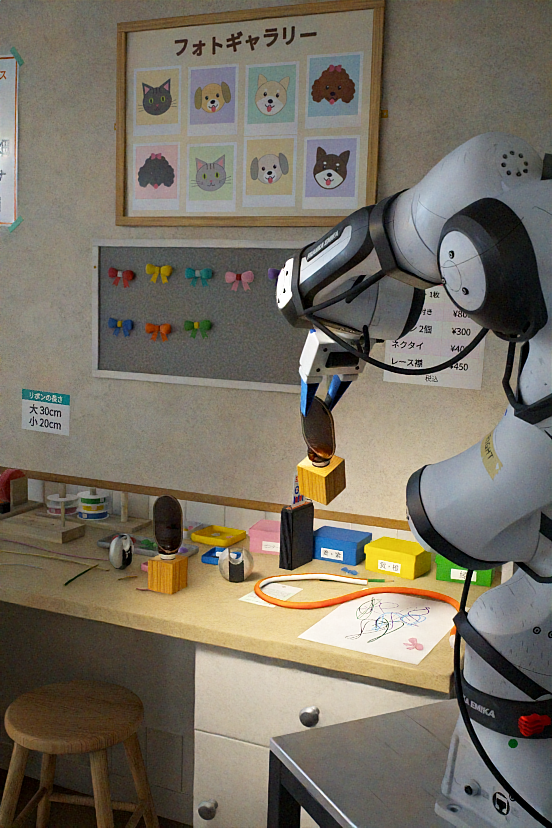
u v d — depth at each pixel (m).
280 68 1.967
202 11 2.031
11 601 1.720
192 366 2.137
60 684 2.063
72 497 2.240
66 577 1.789
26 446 2.374
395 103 1.882
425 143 1.867
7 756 2.521
